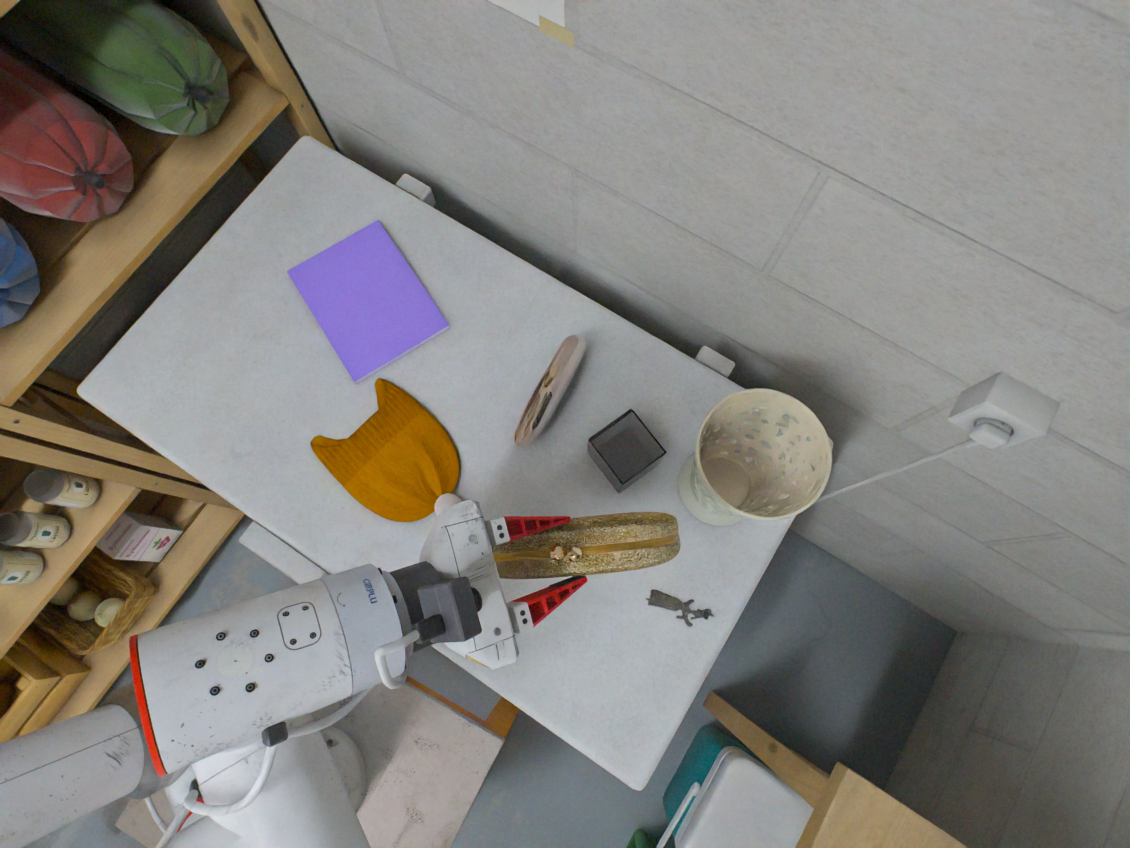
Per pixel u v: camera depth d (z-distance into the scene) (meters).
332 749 0.767
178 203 0.970
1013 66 0.417
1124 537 0.817
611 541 0.478
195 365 0.910
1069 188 0.466
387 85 0.899
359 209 0.976
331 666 0.348
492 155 0.899
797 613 1.627
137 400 0.897
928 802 1.354
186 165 0.988
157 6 0.877
